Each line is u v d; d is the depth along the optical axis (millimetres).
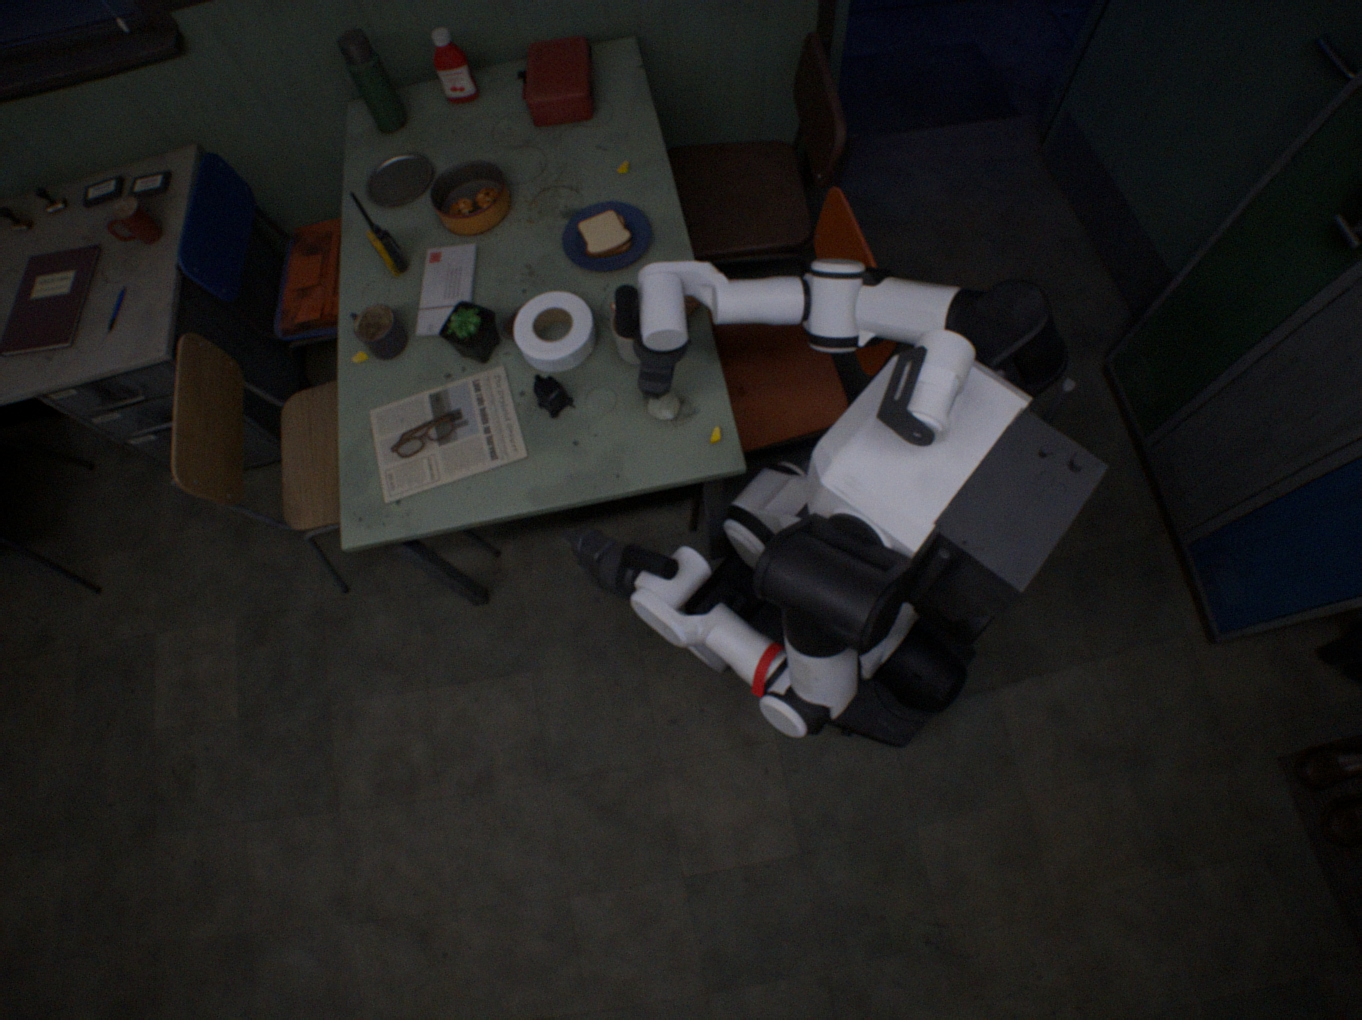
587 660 2028
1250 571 1690
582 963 1753
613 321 1422
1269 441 1555
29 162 1760
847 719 1771
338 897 1834
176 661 2088
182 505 2271
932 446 869
